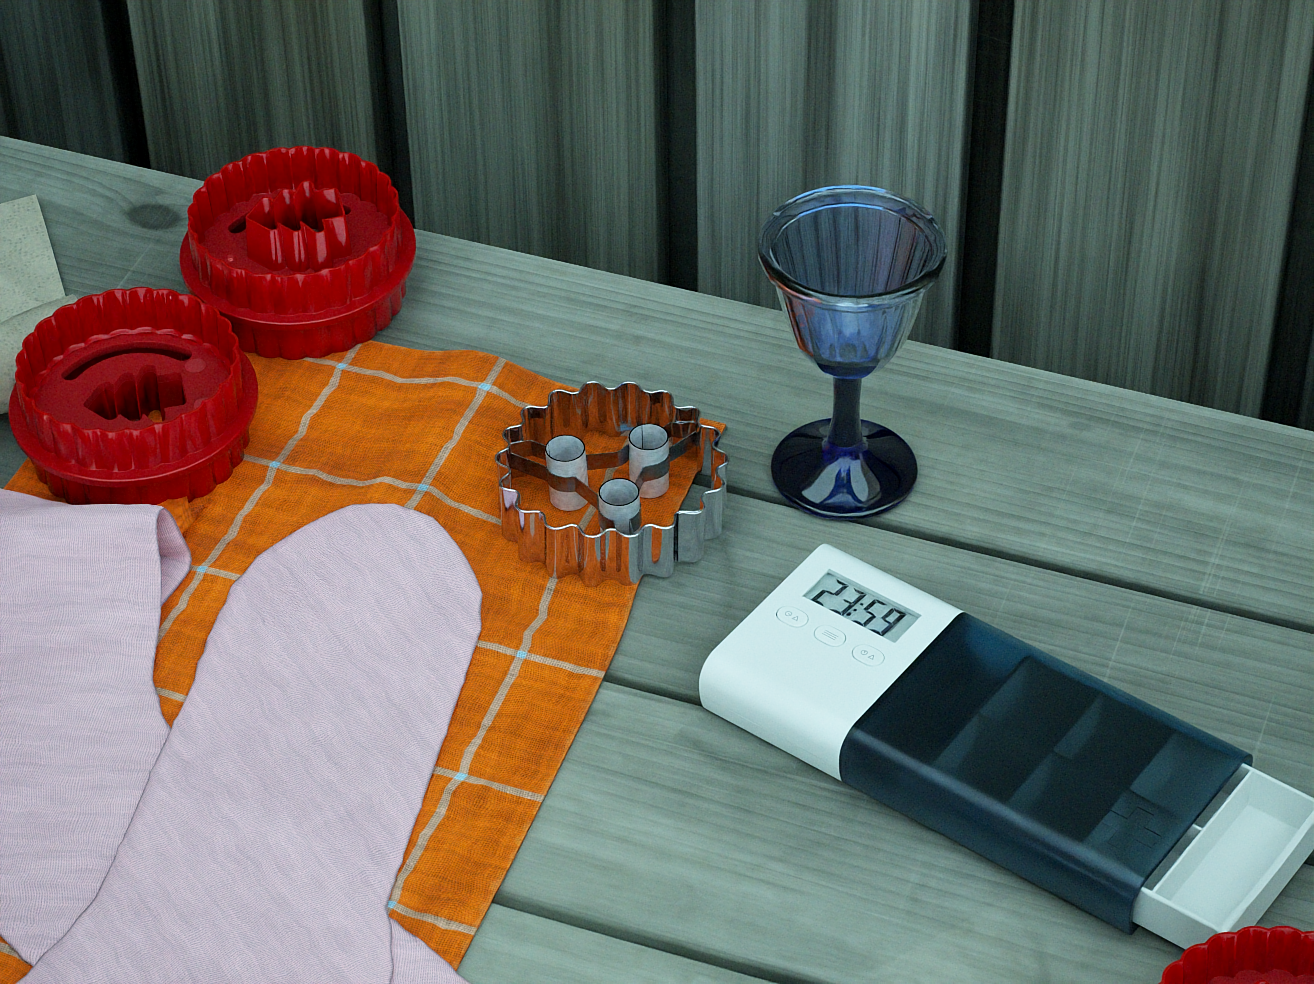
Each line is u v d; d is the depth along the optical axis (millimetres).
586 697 917
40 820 882
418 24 1152
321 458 992
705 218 1164
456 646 929
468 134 1177
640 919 859
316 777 893
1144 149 1077
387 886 864
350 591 943
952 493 979
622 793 892
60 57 1228
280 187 1060
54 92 1241
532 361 1027
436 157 1191
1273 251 1086
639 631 938
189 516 968
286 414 1007
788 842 878
